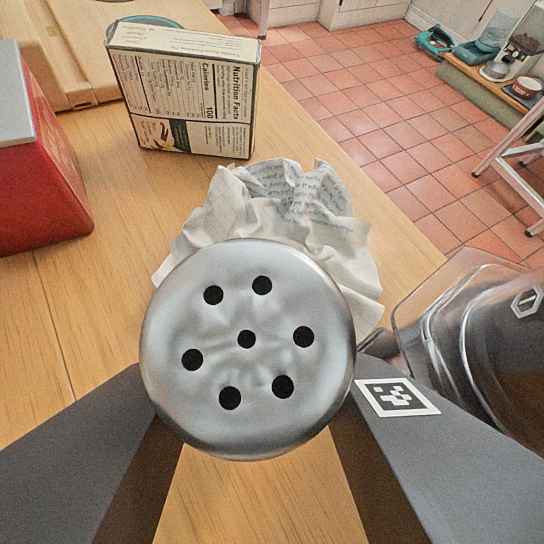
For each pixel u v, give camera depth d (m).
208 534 0.150
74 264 0.212
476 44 1.911
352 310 0.192
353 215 0.252
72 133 0.275
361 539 0.156
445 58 1.959
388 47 2.164
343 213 0.252
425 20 2.317
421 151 1.615
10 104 0.158
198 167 0.272
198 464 0.163
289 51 1.974
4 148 0.150
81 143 0.270
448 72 1.977
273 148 0.296
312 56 1.977
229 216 0.220
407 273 0.241
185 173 0.267
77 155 0.262
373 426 0.060
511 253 1.331
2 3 0.254
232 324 0.051
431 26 2.298
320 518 0.158
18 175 0.164
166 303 0.052
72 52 0.308
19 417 0.164
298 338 0.142
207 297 0.124
